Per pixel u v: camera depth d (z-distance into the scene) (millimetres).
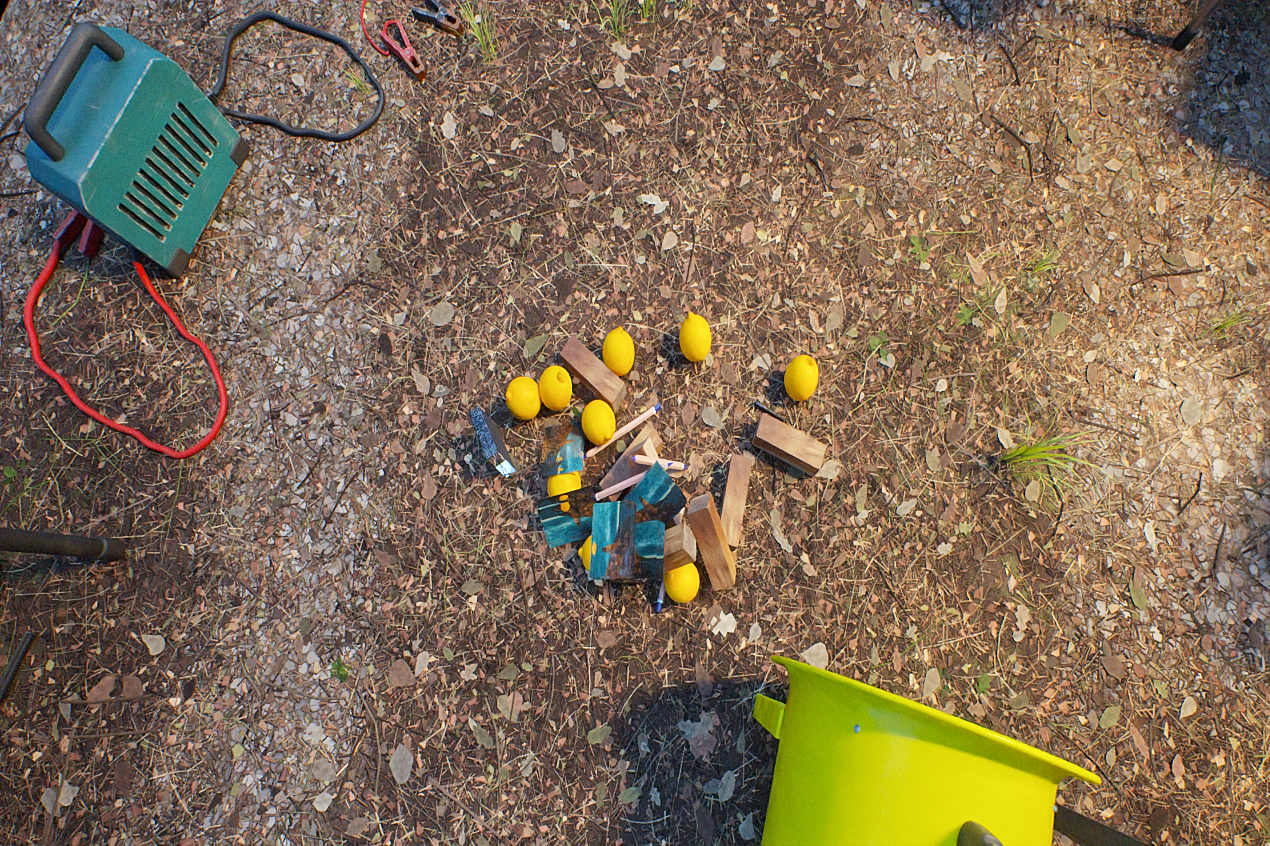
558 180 1005
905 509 908
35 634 872
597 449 914
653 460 818
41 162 813
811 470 895
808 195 1000
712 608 881
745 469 879
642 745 848
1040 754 446
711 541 816
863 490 914
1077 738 851
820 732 556
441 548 895
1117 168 1009
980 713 857
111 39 824
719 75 1040
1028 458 869
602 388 898
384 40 1035
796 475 917
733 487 874
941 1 1066
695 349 900
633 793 835
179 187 931
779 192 1003
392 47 1032
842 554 894
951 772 475
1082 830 612
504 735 850
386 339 954
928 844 468
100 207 838
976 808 468
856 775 511
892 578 889
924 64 1046
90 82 833
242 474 915
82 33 791
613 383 899
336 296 966
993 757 473
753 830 828
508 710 856
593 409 873
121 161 844
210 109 931
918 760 485
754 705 828
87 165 811
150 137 868
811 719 573
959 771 474
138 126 850
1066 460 846
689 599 843
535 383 899
